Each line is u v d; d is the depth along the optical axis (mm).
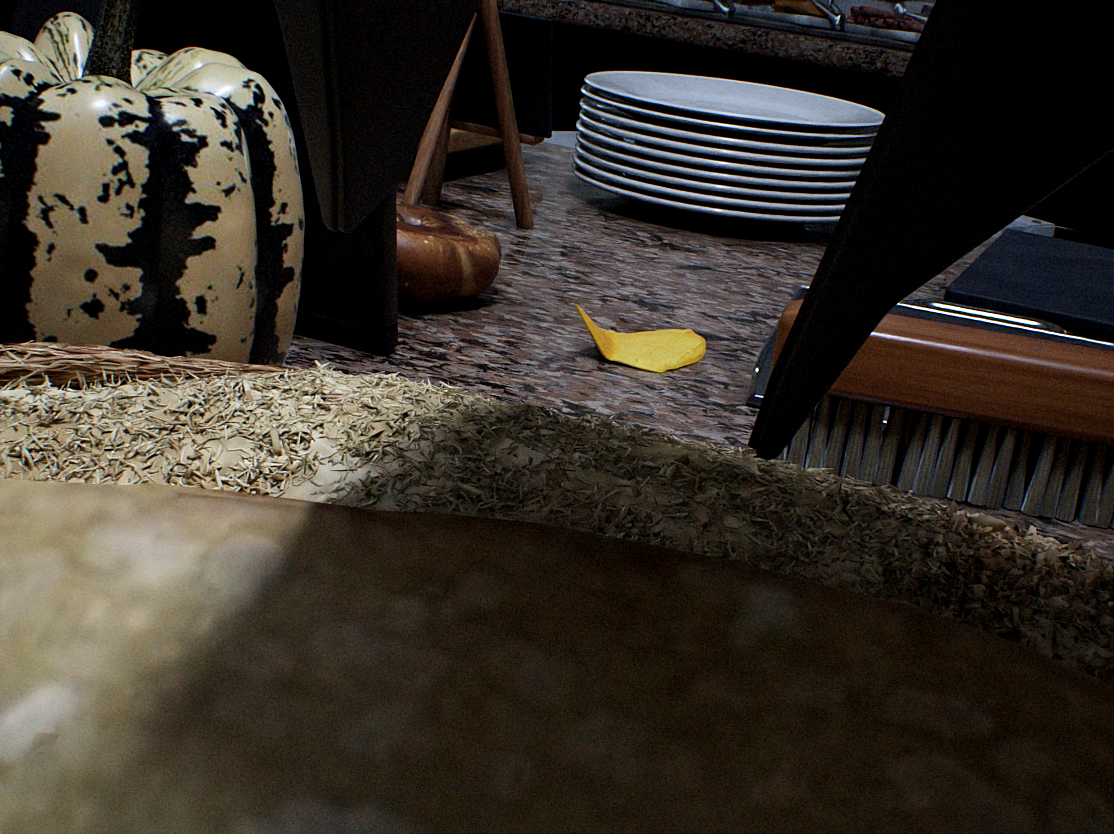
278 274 442
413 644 170
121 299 401
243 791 161
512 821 157
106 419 195
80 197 391
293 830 159
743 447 599
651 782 158
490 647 169
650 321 762
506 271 823
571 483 193
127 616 173
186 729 165
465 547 180
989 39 112
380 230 627
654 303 797
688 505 190
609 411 621
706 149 960
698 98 1103
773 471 202
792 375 148
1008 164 118
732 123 972
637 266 872
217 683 168
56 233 392
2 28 674
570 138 1735
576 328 733
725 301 819
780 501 191
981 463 565
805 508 191
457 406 208
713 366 700
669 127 1000
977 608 177
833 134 1036
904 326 566
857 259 133
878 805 154
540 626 171
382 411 201
